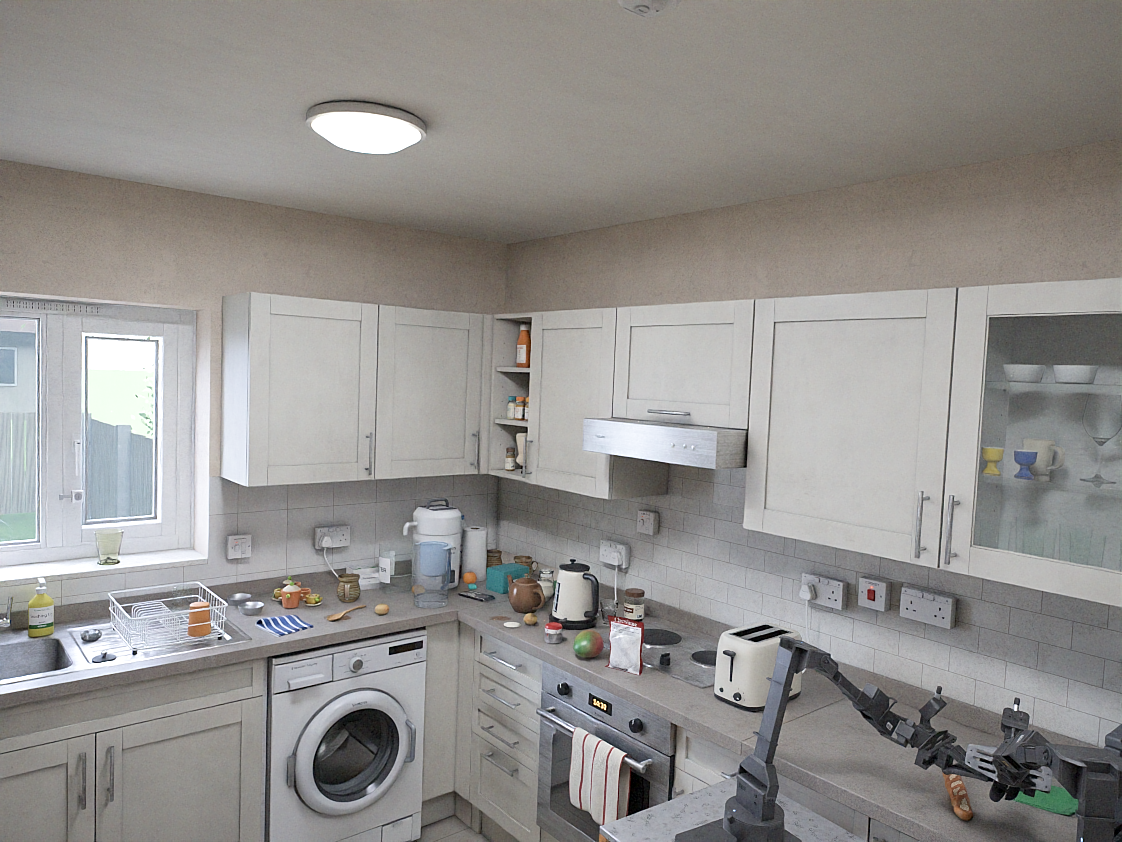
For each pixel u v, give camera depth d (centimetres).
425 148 229.8
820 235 260.1
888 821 178.3
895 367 208.3
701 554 298.5
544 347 320.6
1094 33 140.5
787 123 195.3
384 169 255.8
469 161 242.0
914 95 173.4
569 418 309.0
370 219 342.4
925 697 233.3
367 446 317.9
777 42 149.3
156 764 251.9
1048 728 209.0
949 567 197.3
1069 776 119.3
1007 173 216.4
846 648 253.2
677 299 307.7
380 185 278.3
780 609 272.0
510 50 157.9
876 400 212.4
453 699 321.4
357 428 315.5
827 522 223.0
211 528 312.1
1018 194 214.3
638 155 228.4
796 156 223.1
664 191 270.6
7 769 225.9
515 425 359.4
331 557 344.8
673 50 154.8
